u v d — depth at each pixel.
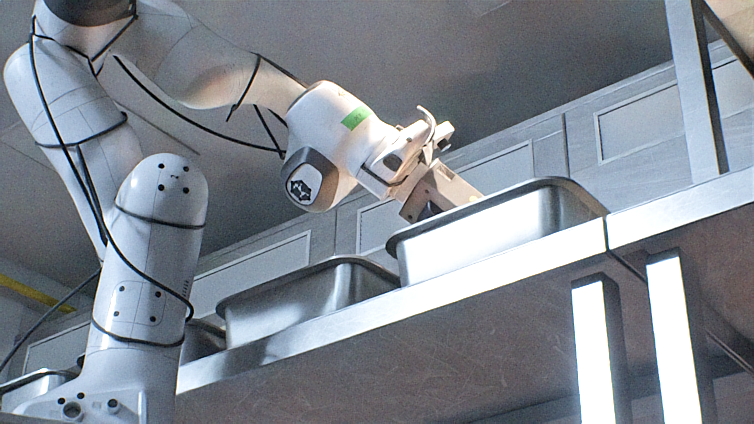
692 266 1.102
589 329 1.113
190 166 1.355
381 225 4.084
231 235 5.261
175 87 1.550
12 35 4.081
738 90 3.356
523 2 3.892
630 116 3.572
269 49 4.125
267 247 4.432
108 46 1.522
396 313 1.245
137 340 1.288
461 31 4.025
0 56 4.183
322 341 1.300
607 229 1.124
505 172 3.812
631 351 1.383
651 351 1.382
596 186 3.530
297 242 4.345
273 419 1.592
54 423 1.091
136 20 1.531
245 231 5.228
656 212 1.085
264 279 4.368
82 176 1.416
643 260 1.158
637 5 3.896
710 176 1.094
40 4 1.477
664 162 3.405
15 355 5.279
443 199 1.462
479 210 1.294
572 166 3.628
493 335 1.351
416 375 1.454
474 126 4.507
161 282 1.331
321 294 1.407
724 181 1.052
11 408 1.742
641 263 1.151
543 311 1.296
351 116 1.482
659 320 1.067
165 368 1.297
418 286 1.242
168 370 1.301
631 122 3.562
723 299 1.264
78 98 1.420
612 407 1.058
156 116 4.483
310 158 1.507
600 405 1.067
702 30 1.204
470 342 1.368
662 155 3.421
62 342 5.090
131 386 1.254
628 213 1.105
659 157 3.425
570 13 3.936
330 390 1.500
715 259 1.188
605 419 1.057
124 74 4.261
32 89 1.424
